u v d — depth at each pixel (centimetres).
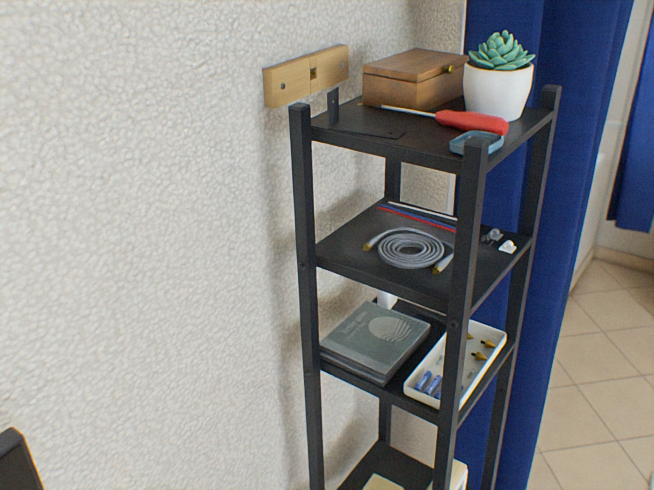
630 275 328.0
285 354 104.4
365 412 140.2
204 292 82.8
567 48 90.0
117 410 75.5
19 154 56.3
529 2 86.2
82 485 74.2
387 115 79.2
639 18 273.8
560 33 89.8
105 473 76.8
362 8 94.9
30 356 63.2
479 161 62.3
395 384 90.3
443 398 79.7
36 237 60.0
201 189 76.9
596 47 88.0
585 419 239.3
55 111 58.0
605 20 86.0
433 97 80.4
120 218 67.8
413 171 125.9
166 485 87.6
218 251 82.8
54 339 65.0
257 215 87.6
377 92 81.1
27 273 60.3
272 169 87.6
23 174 57.1
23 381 63.3
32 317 62.1
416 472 122.6
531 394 122.0
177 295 78.6
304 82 85.2
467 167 63.4
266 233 90.6
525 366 119.5
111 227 67.1
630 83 297.6
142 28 63.4
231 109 77.4
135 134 66.3
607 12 85.4
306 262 84.5
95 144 62.6
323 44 89.3
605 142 288.7
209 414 91.4
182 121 71.3
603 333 285.5
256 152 83.6
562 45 90.3
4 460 50.0
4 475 50.4
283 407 108.9
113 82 62.3
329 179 100.6
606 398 248.9
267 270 93.4
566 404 246.5
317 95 91.5
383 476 121.9
